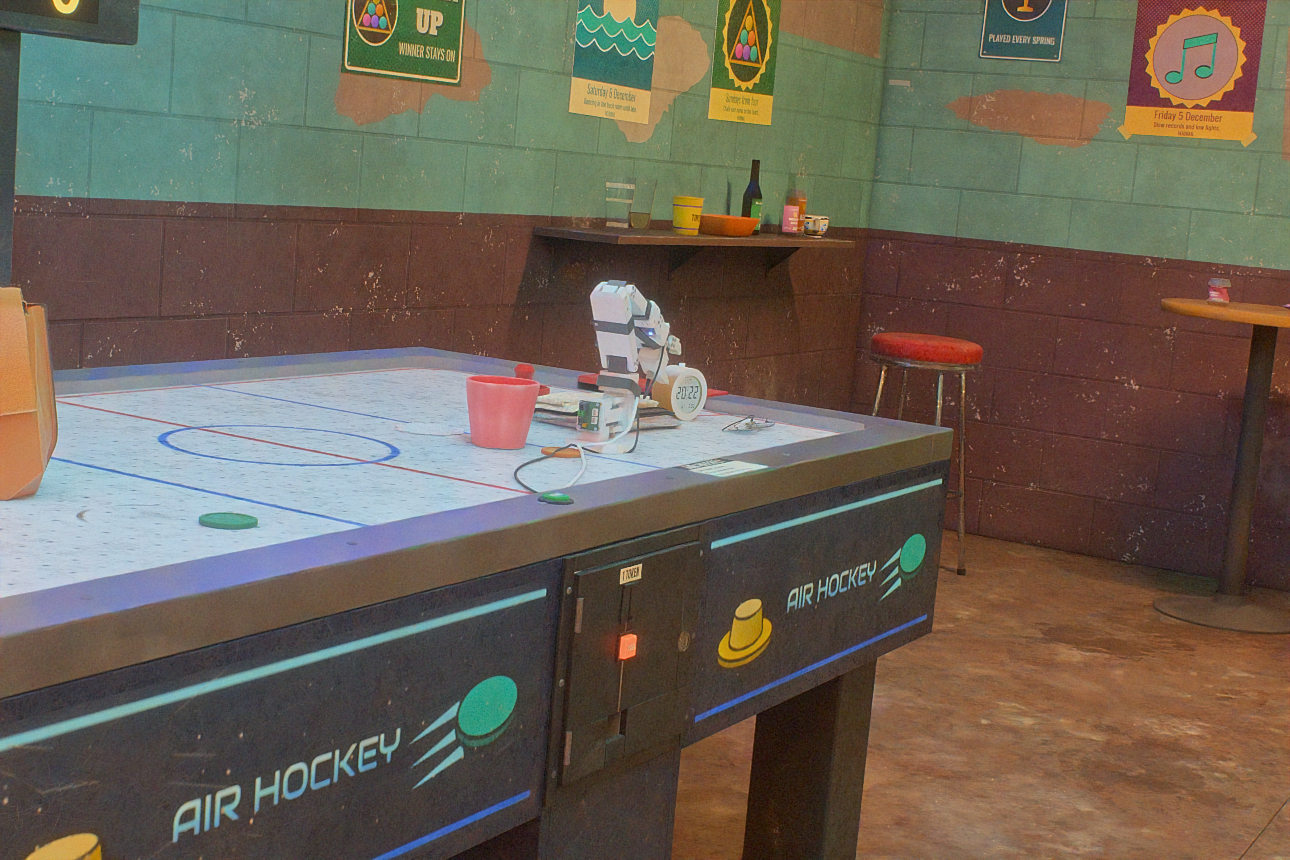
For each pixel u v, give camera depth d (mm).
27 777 1475
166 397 2905
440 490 2322
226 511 2080
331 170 4148
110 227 3606
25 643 1454
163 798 1615
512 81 4702
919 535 3129
